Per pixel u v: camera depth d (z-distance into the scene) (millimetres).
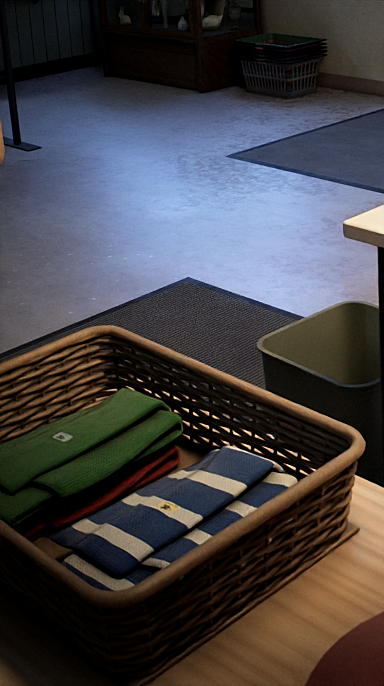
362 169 4424
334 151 4712
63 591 804
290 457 1056
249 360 2725
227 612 887
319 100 5779
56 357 1189
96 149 4864
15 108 4910
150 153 4770
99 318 2994
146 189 4228
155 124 5319
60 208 4010
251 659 844
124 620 781
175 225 3790
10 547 854
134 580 864
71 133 5181
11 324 2970
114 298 3147
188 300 3113
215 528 928
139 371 1208
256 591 913
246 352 2770
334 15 5923
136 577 868
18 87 6379
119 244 3606
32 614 884
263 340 1723
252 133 5089
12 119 4920
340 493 966
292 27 6166
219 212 3925
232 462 1013
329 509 966
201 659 844
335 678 750
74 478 1005
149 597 784
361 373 1903
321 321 1829
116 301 3125
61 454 1038
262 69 5879
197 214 3907
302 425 1042
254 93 6000
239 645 861
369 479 1639
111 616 775
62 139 5067
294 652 852
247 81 6006
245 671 830
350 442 988
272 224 3781
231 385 1098
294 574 946
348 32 5889
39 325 2962
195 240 3632
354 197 4071
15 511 961
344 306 1865
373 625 811
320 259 3435
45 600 841
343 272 3321
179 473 1040
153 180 4350
